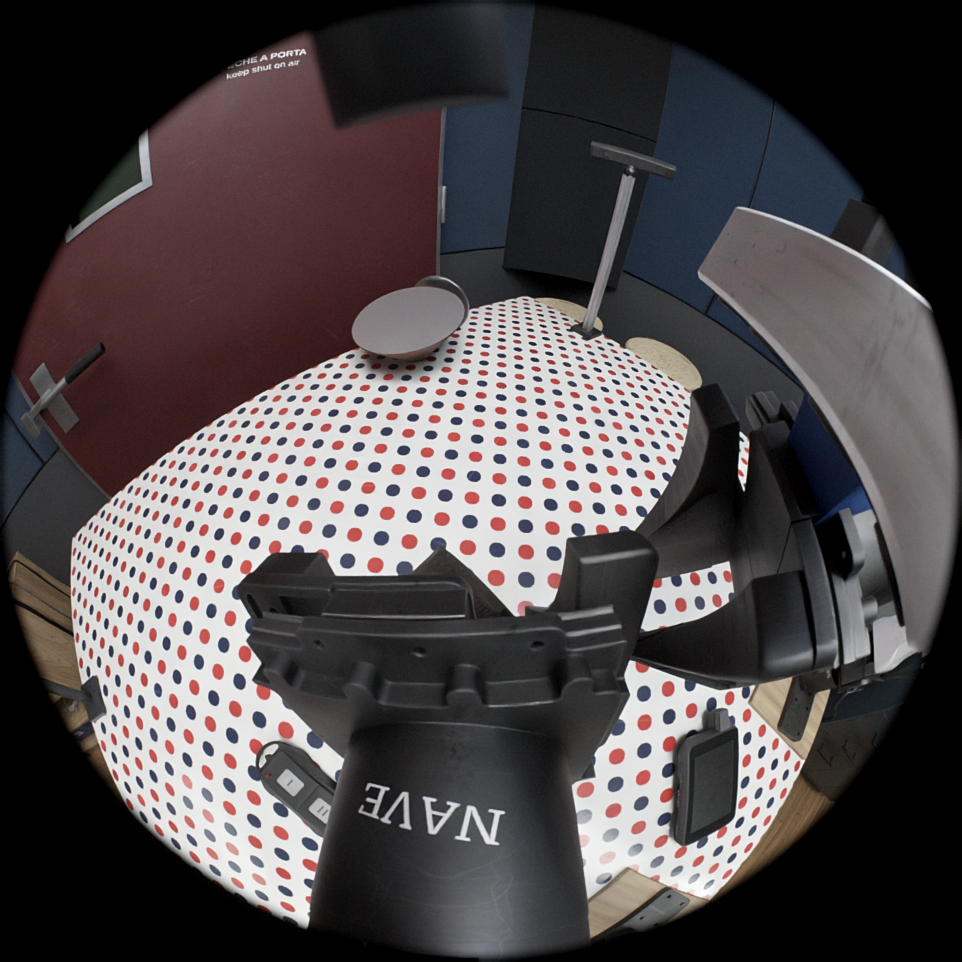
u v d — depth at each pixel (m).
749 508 0.076
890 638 0.088
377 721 0.050
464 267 0.913
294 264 0.513
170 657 0.207
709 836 0.119
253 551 0.309
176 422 0.522
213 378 0.544
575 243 0.889
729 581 0.327
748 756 0.179
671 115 0.383
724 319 0.753
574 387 0.535
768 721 0.197
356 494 0.370
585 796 0.184
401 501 0.370
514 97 0.454
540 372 0.553
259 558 0.305
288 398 0.469
